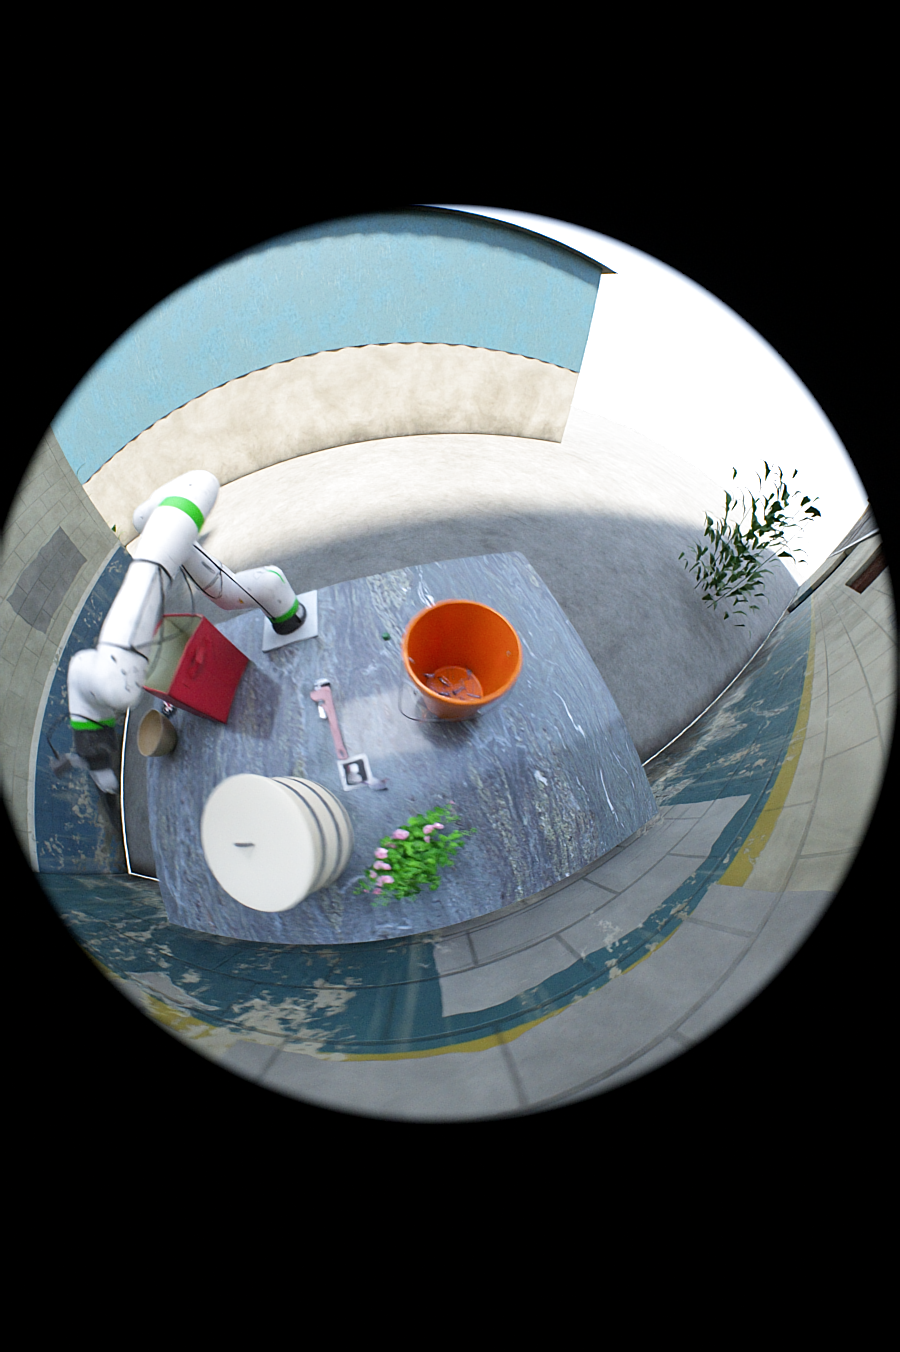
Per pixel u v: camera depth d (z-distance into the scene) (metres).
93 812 0.618
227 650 0.685
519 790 0.654
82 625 0.875
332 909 0.466
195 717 0.688
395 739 0.714
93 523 0.811
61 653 0.614
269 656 0.822
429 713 0.754
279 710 0.732
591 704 0.781
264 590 0.671
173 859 0.425
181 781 0.570
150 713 0.569
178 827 0.490
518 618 0.934
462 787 0.657
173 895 0.352
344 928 0.440
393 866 0.423
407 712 0.753
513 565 1.078
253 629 0.876
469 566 1.058
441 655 0.766
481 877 0.537
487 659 0.713
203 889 0.406
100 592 1.097
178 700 0.484
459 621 0.656
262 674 0.787
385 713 0.749
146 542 0.233
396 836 0.484
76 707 0.144
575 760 0.693
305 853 0.364
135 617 0.224
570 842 0.576
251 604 0.697
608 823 0.595
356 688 0.782
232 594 0.657
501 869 0.547
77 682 0.144
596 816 0.608
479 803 0.637
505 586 1.011
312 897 0.476
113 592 1.293
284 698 0.752
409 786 0.653
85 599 0.894
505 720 0.751
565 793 0.647
